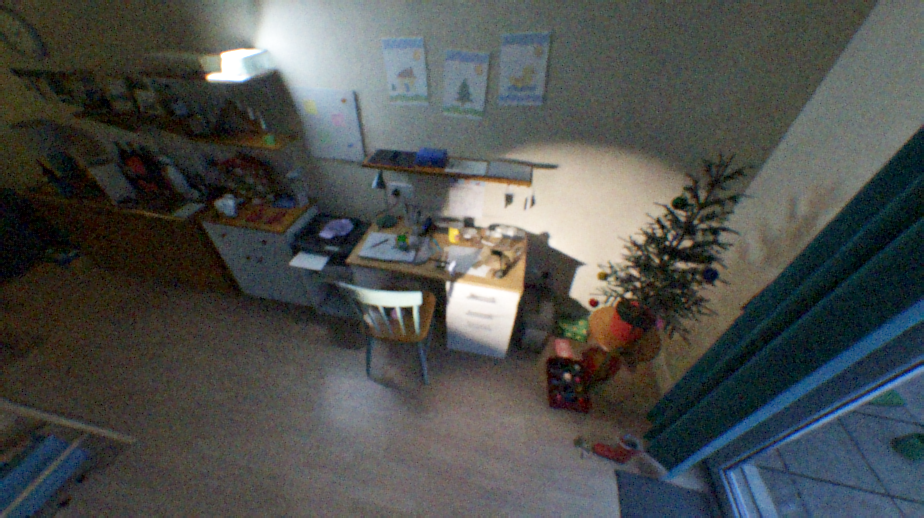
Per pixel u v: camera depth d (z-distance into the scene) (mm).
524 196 1873
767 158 1479
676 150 1540
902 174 818
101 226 2294
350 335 2314
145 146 2269
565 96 1496
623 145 1578
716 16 1214
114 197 2128
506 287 1673
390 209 2152
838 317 913
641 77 1386
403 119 1736
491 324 1905
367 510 1555
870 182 860
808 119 1304
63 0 1723
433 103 1647
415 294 1455
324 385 2028
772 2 1159
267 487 1619
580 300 2307
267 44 1639
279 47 1636
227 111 1834
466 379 2072
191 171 2328
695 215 1355
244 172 2089
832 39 1186
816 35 1189
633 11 1256
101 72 1959
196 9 1605
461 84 1558
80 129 2301
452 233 1912
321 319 2419
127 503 1562
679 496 1612
